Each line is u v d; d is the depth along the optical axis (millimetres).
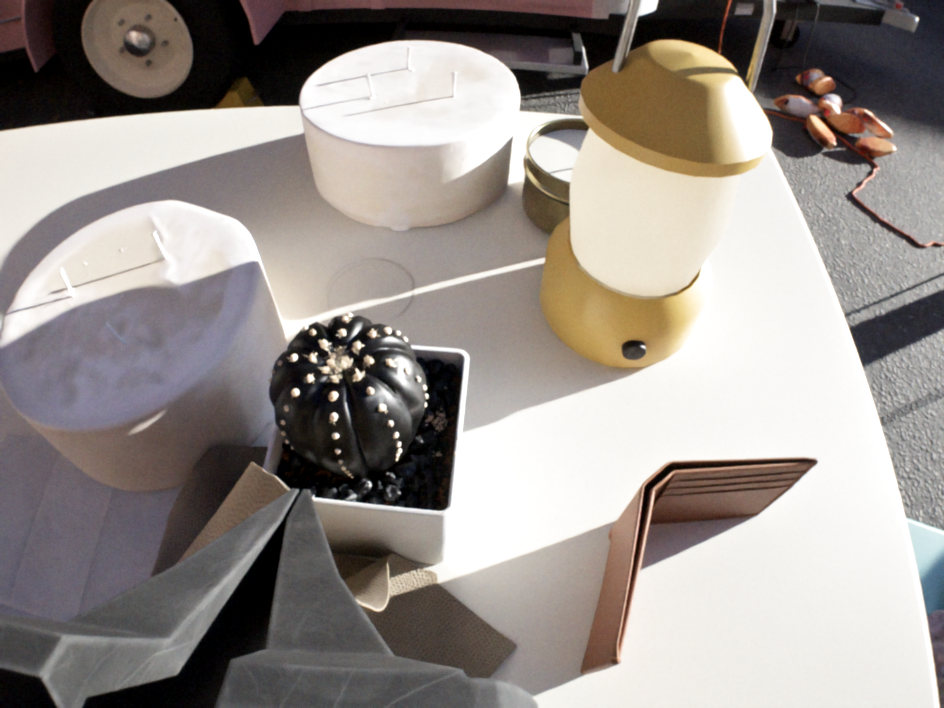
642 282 281
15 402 223
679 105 211
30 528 256
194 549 162
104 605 69
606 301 295
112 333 235
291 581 83
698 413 312
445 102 364
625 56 220
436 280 362
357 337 190
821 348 341
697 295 300
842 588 253
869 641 236
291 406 178
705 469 226
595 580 259
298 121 466
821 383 326
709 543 269
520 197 411
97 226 290
